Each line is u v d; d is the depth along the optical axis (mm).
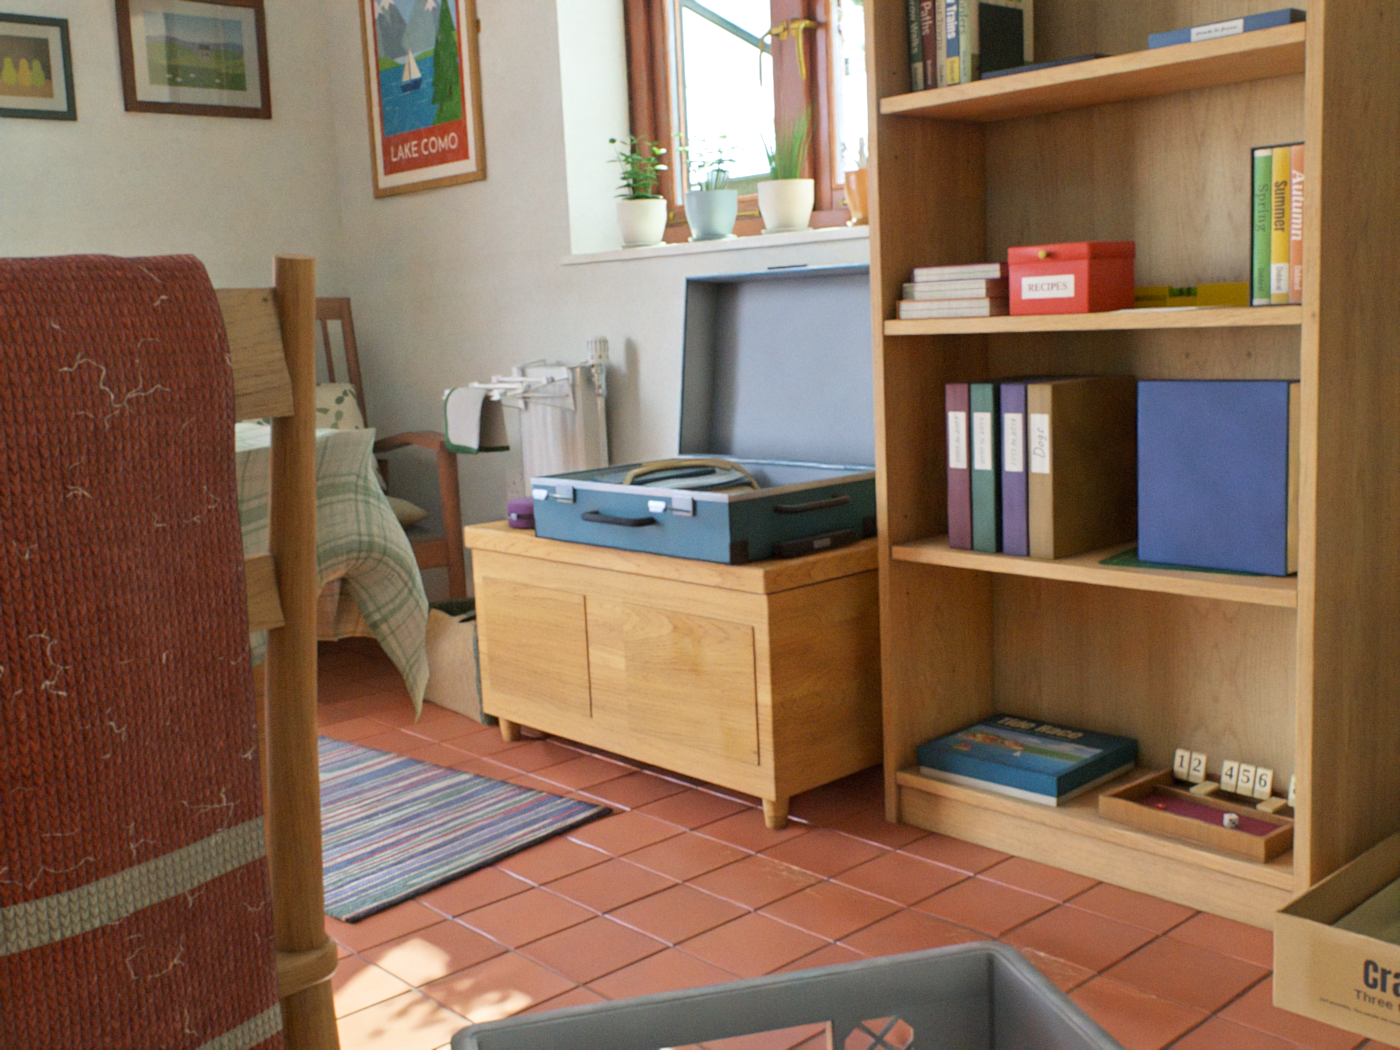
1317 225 1751
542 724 2825
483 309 3601
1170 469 2026
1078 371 2342
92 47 3570
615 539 2519
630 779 2692
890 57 2242
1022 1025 984
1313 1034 1664
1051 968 1858
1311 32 1725
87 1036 741
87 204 3591
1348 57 1763
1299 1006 1708
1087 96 2143
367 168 3921
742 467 2726
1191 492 2007
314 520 886
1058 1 2280
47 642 713
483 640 2943
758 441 2867
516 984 1884
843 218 2948
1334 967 1669
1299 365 2071
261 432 1352
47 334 711
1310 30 1726
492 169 3494
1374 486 1910
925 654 2417
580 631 2686
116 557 739
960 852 2261
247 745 818
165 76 3678
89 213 3596
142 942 763
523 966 1935
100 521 733
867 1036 1707
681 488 2586
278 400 844
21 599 704
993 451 2190
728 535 2302
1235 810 2102
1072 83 2003
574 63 3272
